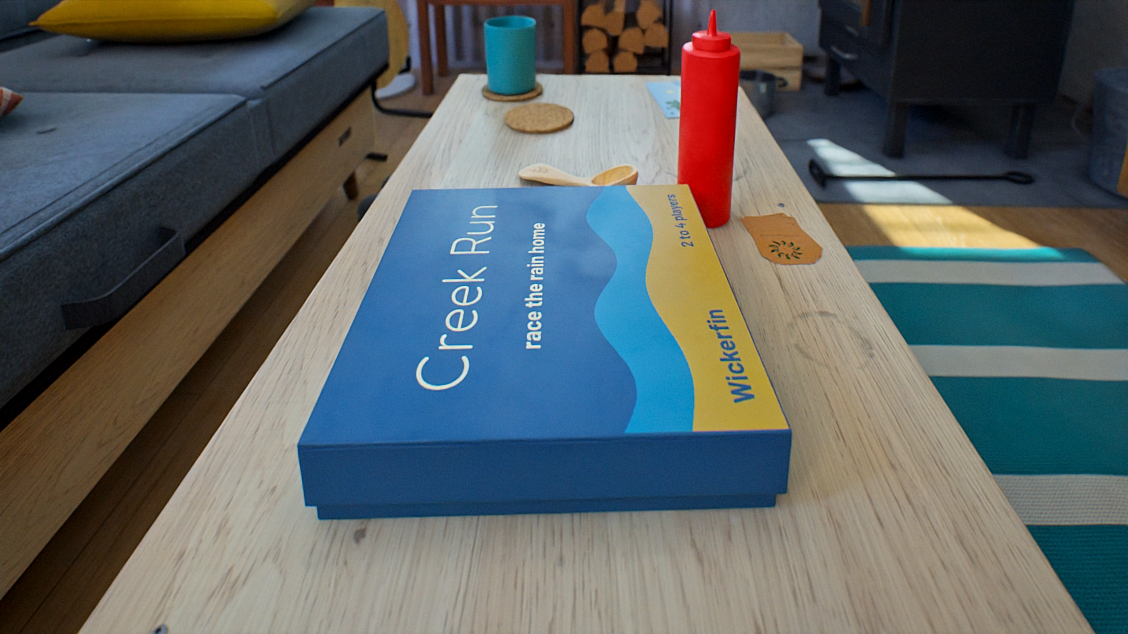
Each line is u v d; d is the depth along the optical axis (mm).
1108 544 729
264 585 301
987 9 1571
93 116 825
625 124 845
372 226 607
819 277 524
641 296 421
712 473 325
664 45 2166
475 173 712
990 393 940
